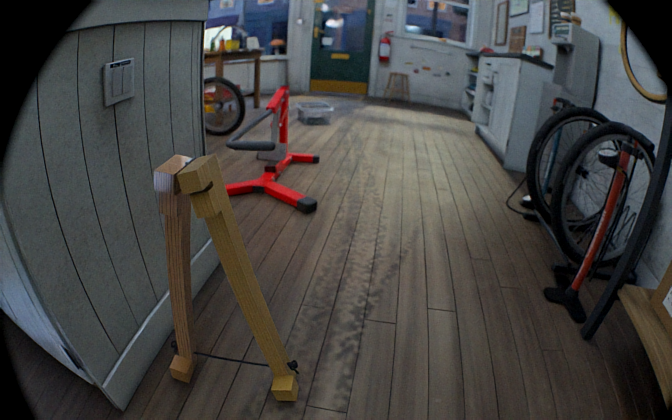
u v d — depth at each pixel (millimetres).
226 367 716
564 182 997
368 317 900
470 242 1270
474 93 3613
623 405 588
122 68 414
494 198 1680
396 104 4124
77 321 432
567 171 972
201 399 629
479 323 897
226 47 2488
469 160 2226
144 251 649
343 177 1718
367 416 644
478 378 733
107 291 526
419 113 3689
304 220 1315
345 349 801
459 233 1322
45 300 350
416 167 1953
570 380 701
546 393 676
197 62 681
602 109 1387
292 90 4690
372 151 2148
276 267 1054
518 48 2691
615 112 1247
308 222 1304
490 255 1202
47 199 336
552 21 1799
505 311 942
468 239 1288
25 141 255
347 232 1261
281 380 654
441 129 3026
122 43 399
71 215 403
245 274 517
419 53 4105
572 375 715
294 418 626
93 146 426
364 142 2324
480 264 1147
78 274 437
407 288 1013
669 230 852
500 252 1225
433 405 671
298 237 1209
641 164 1062
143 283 657
